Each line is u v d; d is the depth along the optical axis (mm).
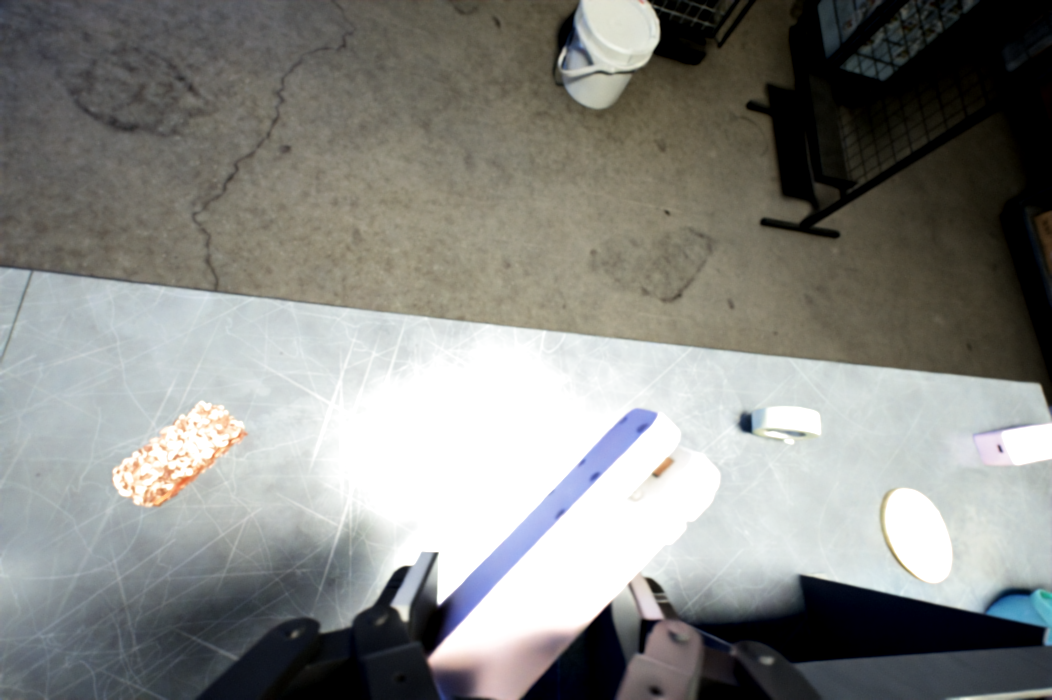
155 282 1245
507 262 1571
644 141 1905
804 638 422
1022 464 563
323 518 335
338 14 1627
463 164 1621
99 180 1272
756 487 450
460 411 384
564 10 1957
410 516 352
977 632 311
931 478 517
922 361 2035
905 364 2001
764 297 1875
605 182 1790
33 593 284
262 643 110
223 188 1359
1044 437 542
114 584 295
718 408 461
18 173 1224
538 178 1701
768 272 1917
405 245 1477
